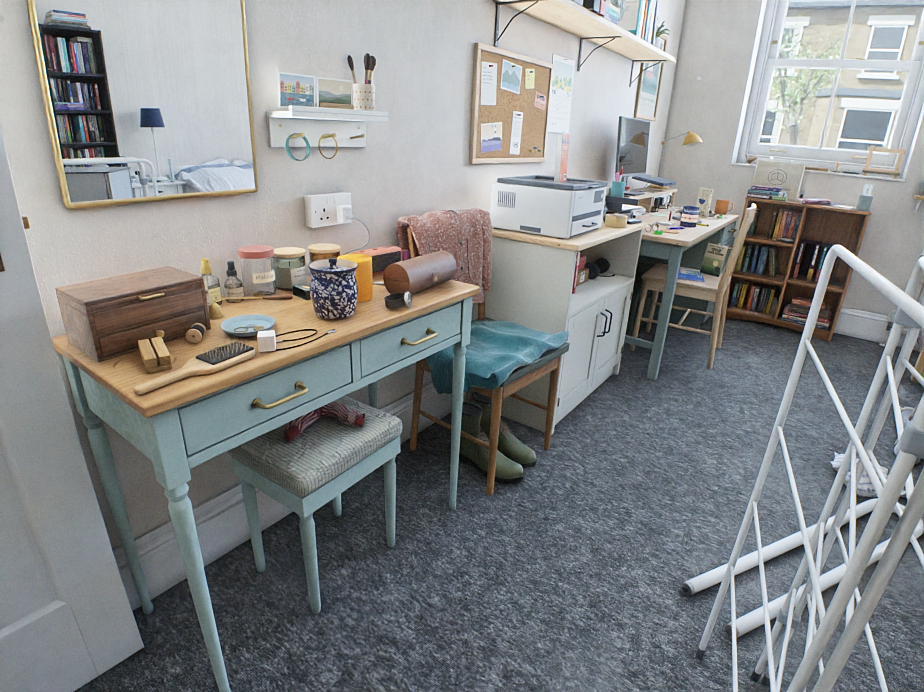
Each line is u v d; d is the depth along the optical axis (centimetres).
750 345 323.3
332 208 146.6
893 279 326.3
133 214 107.5
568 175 269.6
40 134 90.4
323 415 136.4
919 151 299.7
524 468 193.9
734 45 341.7
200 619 97.8
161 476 83.9
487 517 168.1
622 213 241.5
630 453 205.7
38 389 88.0
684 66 363.7
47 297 98.3
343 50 139.1
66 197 95.0
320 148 141.8
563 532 162.8
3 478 87.7
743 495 182.8
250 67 119.5
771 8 336.9
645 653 123.8
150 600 131.2
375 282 140.4
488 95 194.6
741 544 108.8
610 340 250.9
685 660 122.1
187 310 100.4
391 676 116.3
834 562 152.8
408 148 169.5
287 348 97.7
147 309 93.8
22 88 86.3
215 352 89.7
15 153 88.1
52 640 100.2
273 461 118.1
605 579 145.5
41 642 98.5
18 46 84.1
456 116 184.8
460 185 197.4
